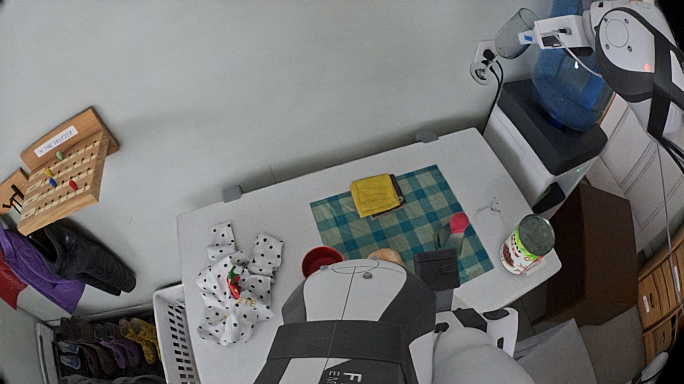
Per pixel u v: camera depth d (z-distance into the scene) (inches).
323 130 34.89
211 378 22.95
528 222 24.09
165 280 50.86
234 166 34.88
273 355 5.20
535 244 22.92
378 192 31.29
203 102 26.98
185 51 22.35
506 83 33.79
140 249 41.29
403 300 6.59
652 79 4.94
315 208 31.71
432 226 29.72
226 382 22.78
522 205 30.08
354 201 31.24
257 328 25.53
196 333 25.29
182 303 55.46
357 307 6.27
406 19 26.15
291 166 37.96
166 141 28.79
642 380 6.28
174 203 36.25
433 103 36.52
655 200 42.27
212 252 28.16
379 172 33.61
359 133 37.02
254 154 34.45
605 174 60.85
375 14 25.02
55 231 27.58
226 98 27.57
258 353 24.28
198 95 26.20
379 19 25.55
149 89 23.66
